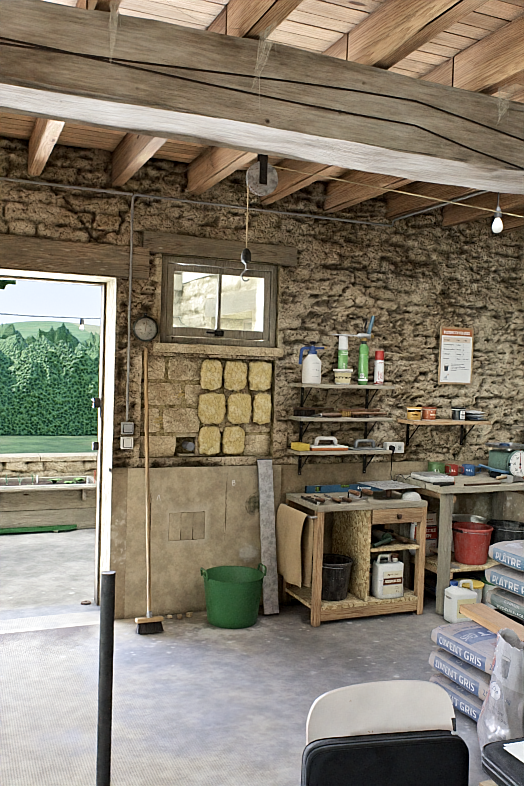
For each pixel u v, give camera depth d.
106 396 4.701
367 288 5.180
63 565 5.759
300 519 4.580
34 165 4.088
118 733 3.161
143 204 4.547
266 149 2.740
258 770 2.905
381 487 4.809
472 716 3.330
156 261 4.595
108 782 1.693
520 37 2.613
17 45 2.104
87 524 7.056
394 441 5.328
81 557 6.009
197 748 3.058
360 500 4.770
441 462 5.454
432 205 4.748
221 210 4.750
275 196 4.638
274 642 4.276
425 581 5.317
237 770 2.900
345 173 4.773
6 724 3.206
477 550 4.968
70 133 4.135
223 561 4.827
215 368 4.751
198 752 3.027
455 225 5.362
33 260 4.279
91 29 2.227
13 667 3.806
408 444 5.330
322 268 5.056
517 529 5.061
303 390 4.986
